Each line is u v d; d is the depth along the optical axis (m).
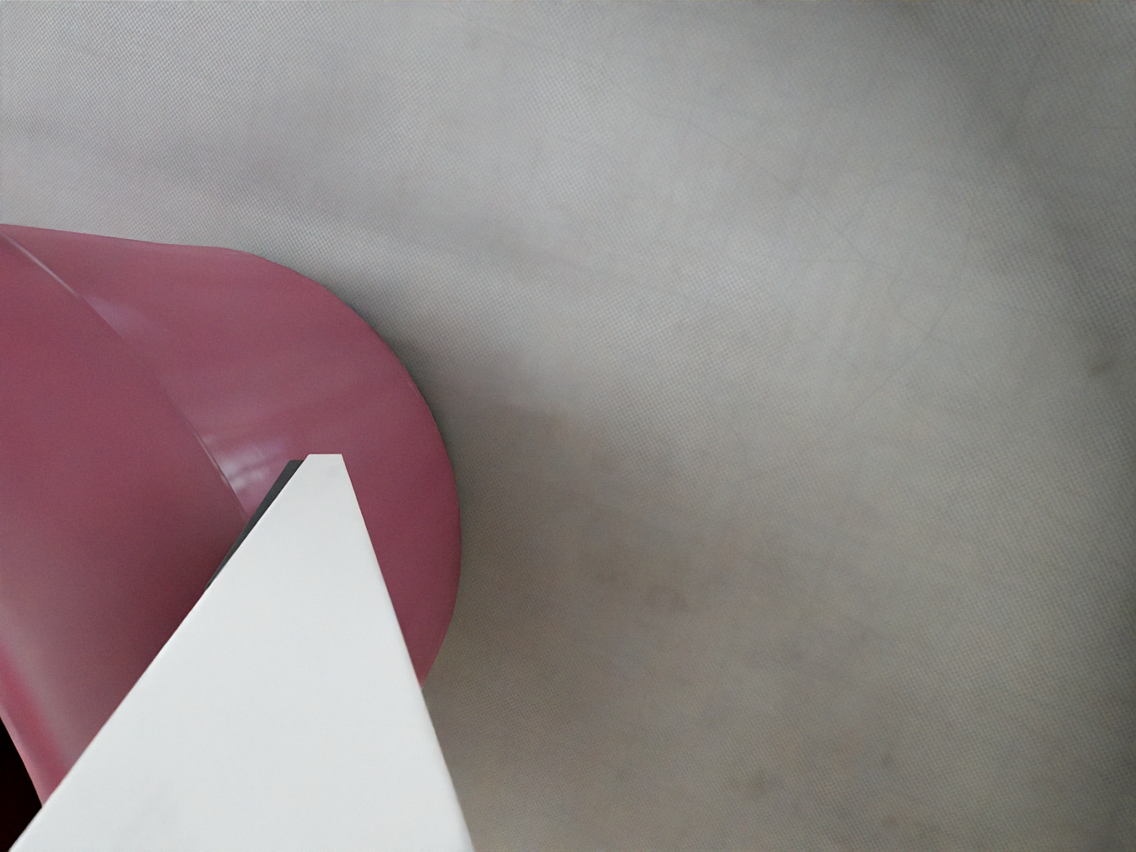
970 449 0.186
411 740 0.069
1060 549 0.185
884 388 0.189
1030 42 0.168
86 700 0.110
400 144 0.211
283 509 0.111
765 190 0.188
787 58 0.181
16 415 0.118
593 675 0.226
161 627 0.119
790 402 0.196
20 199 0.250
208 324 0.173
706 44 0.186
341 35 0.210
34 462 0.116
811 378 0.193
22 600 0.109
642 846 0.232
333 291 0.226
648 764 0.226
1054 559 0.186
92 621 0.113
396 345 0.223
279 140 0.221
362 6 0.207
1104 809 0.194
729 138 0.188
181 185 0.233
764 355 0.196
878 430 0.191
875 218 0.183
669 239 0.197
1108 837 0.195
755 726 0.215
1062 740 0.193
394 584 0.185
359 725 0.071
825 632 0.204
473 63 0.202
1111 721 0.189
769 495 0.202
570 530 0.219
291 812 0.063
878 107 0.178
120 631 0.115
